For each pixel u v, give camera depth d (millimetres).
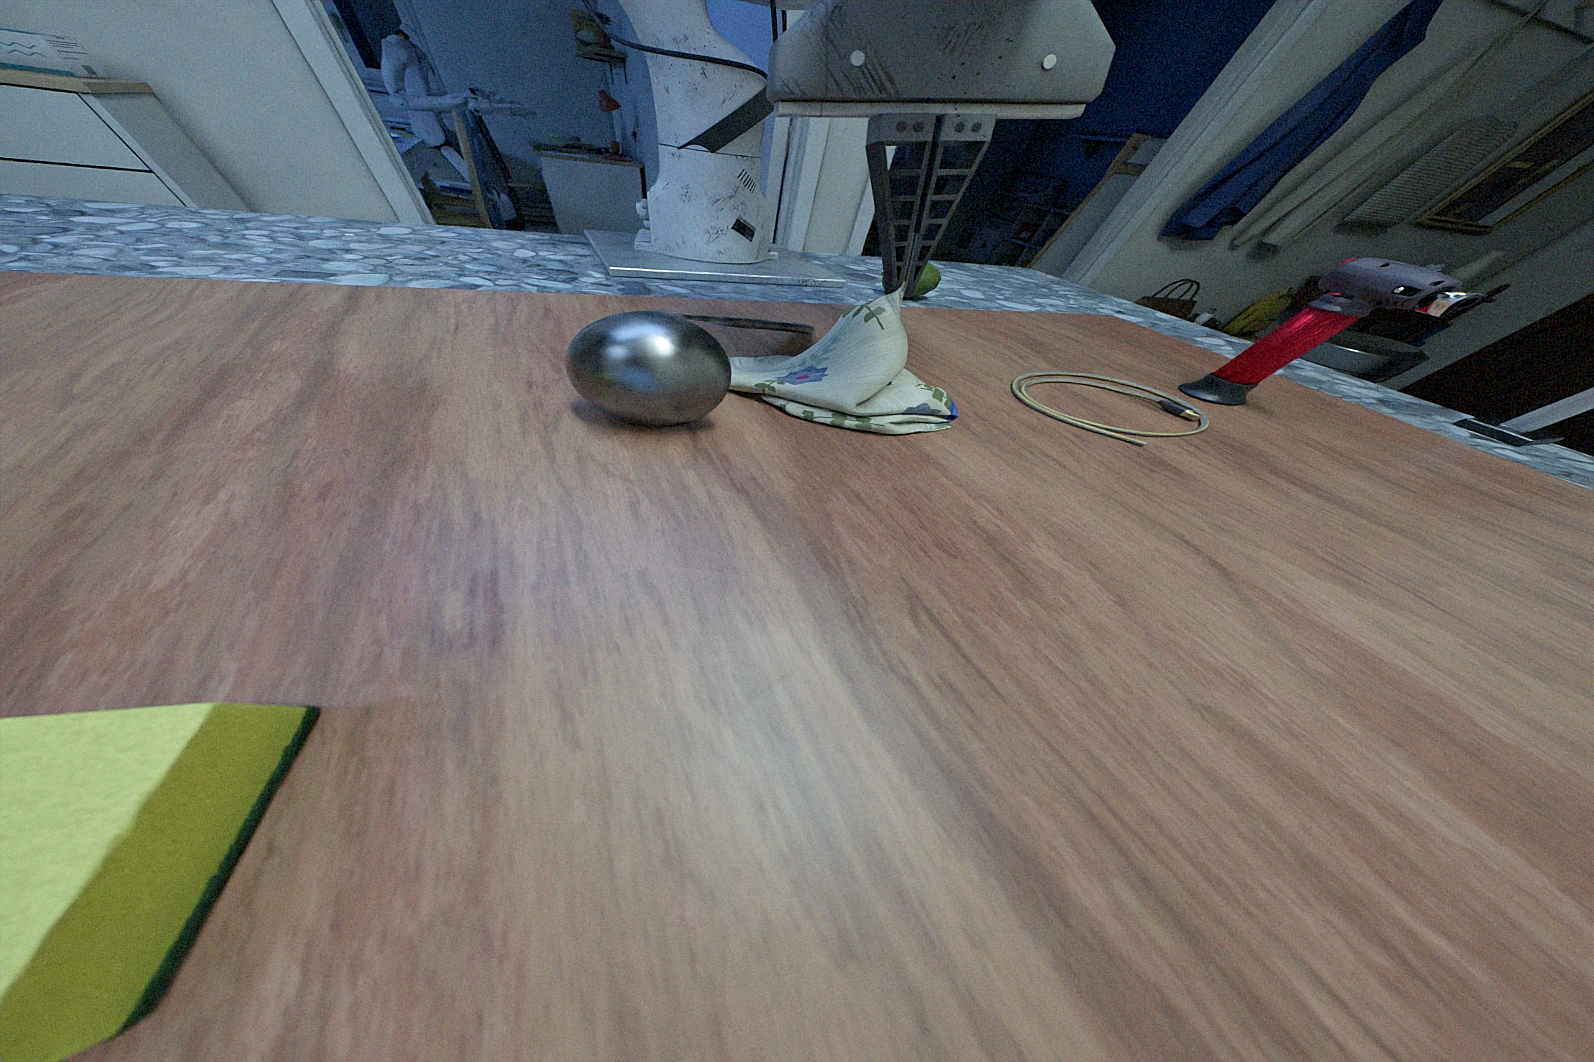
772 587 199
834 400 299
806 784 140
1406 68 1354
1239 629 211
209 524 191
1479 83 1442
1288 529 281
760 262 639
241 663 149
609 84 3366
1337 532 285
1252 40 1255
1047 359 481
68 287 348
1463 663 211
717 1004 103
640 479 247
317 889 110
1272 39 1223
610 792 133
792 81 194
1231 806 149
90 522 185
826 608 193
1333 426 425
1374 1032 112
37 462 206
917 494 265
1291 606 227
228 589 169
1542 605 251
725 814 132
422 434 255
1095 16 190
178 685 142
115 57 857
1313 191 1616
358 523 200
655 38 425
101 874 87
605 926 111
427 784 129
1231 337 660
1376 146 1484
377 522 202
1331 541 276
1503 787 165
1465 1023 115
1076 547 244
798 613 190
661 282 548
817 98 203
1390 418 460
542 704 150
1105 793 148
